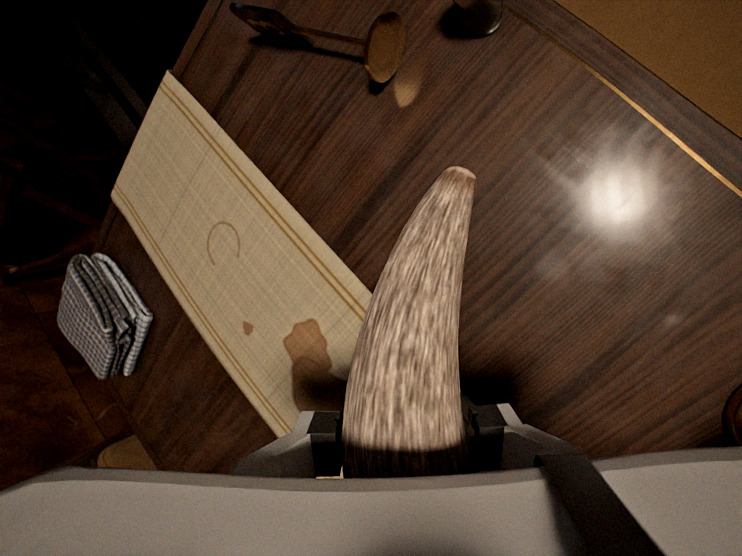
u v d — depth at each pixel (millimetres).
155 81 1528
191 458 524
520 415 315
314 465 109
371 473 101
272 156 389
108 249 551
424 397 97
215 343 458
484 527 58
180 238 465
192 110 432
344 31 337
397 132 329
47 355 975
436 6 298
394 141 332
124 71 1618
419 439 96
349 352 377
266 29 343
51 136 1649
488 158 300
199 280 458
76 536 57
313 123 363
